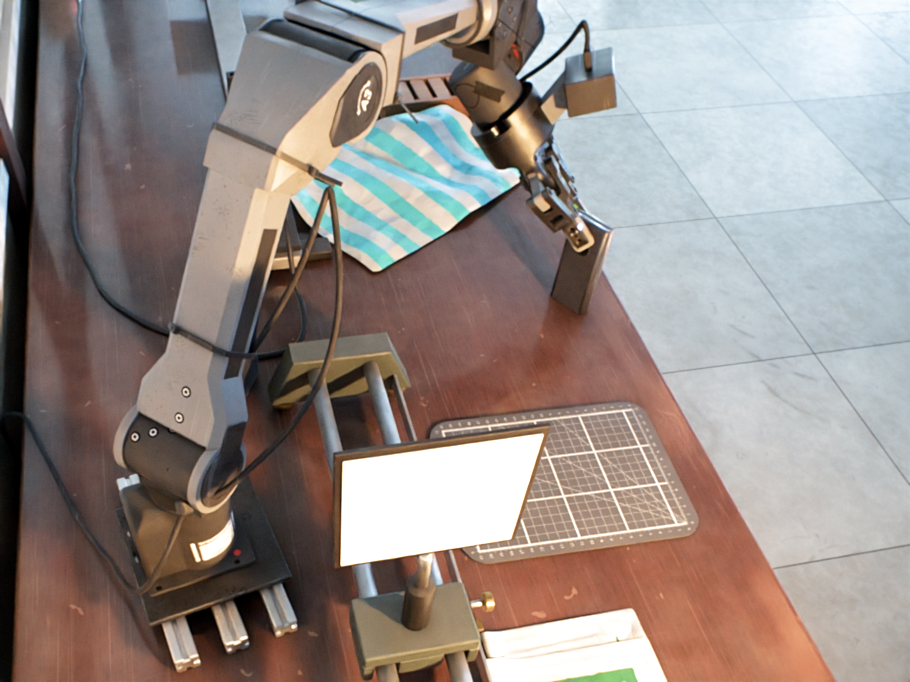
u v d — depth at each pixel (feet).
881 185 8.890
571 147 9.068
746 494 6.365
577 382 3.027
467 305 3.247
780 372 7.159
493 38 2.439
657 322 7.467
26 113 4.286
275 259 3.222
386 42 1.835
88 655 2.326
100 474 2.694
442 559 2.560
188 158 3.746
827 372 7.183
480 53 2.522
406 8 2.029
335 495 1.630
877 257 8.156
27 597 2.424
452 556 2.396
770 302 7.693
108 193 3.570
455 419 2.898
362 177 3.621
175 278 3.267
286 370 2.723
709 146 9.195
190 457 2.017
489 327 3.179
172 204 3.543
